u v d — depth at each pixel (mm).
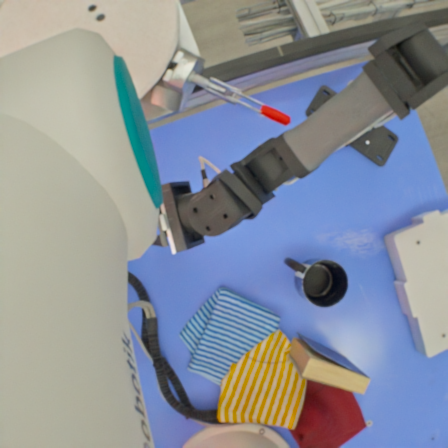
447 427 887
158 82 735
